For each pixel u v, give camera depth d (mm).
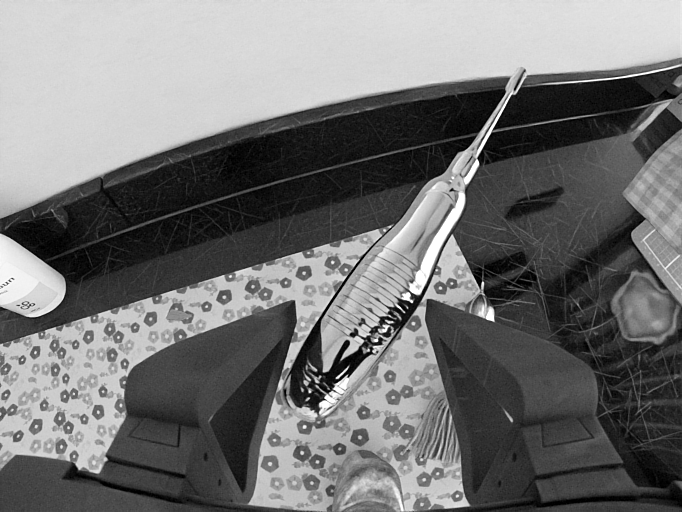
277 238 409
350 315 127
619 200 439
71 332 355
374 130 417
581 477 53
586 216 425
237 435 99
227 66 305
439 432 310
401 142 451
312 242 407
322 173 448
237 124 372
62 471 57
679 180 458
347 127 399
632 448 298
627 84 465
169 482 57
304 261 396
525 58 399
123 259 398
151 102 305
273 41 298
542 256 400
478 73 407
